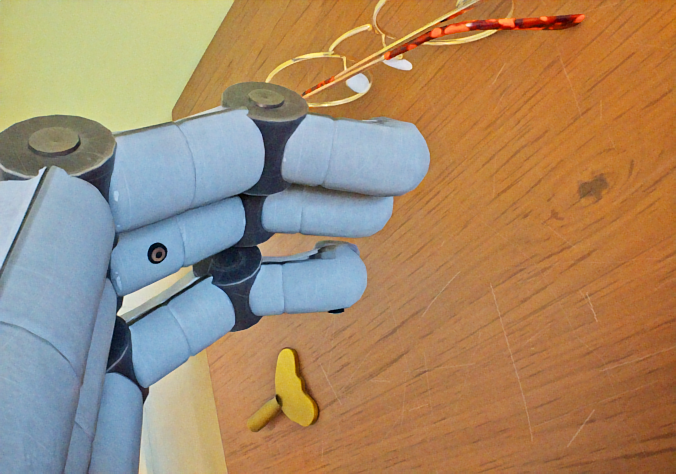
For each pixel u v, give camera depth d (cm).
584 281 14.3
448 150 19.0
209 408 48.5
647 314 12.7
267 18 31.9
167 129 7.0
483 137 17.8
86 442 5.9
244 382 29.0
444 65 19.6
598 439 13.2
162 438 45.2
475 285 17.4
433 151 19.6
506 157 16.9
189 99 40.9
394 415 19.6
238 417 29.1
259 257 10.4
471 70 18.5
